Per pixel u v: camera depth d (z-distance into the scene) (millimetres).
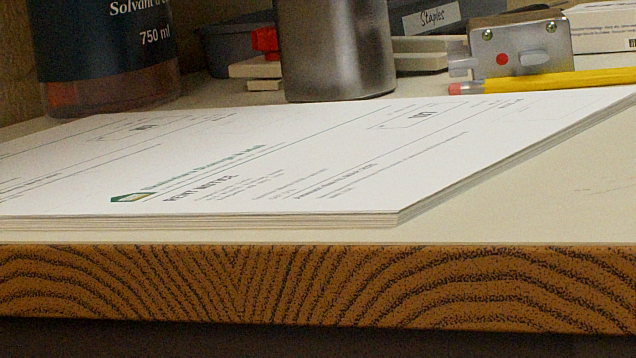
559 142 632
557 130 628
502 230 503
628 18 857
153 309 557
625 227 486
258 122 749
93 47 853
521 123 654
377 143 652
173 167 660
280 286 529
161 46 888
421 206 539
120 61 859
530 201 538
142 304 559
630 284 469
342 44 805
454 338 515
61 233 587
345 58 806
